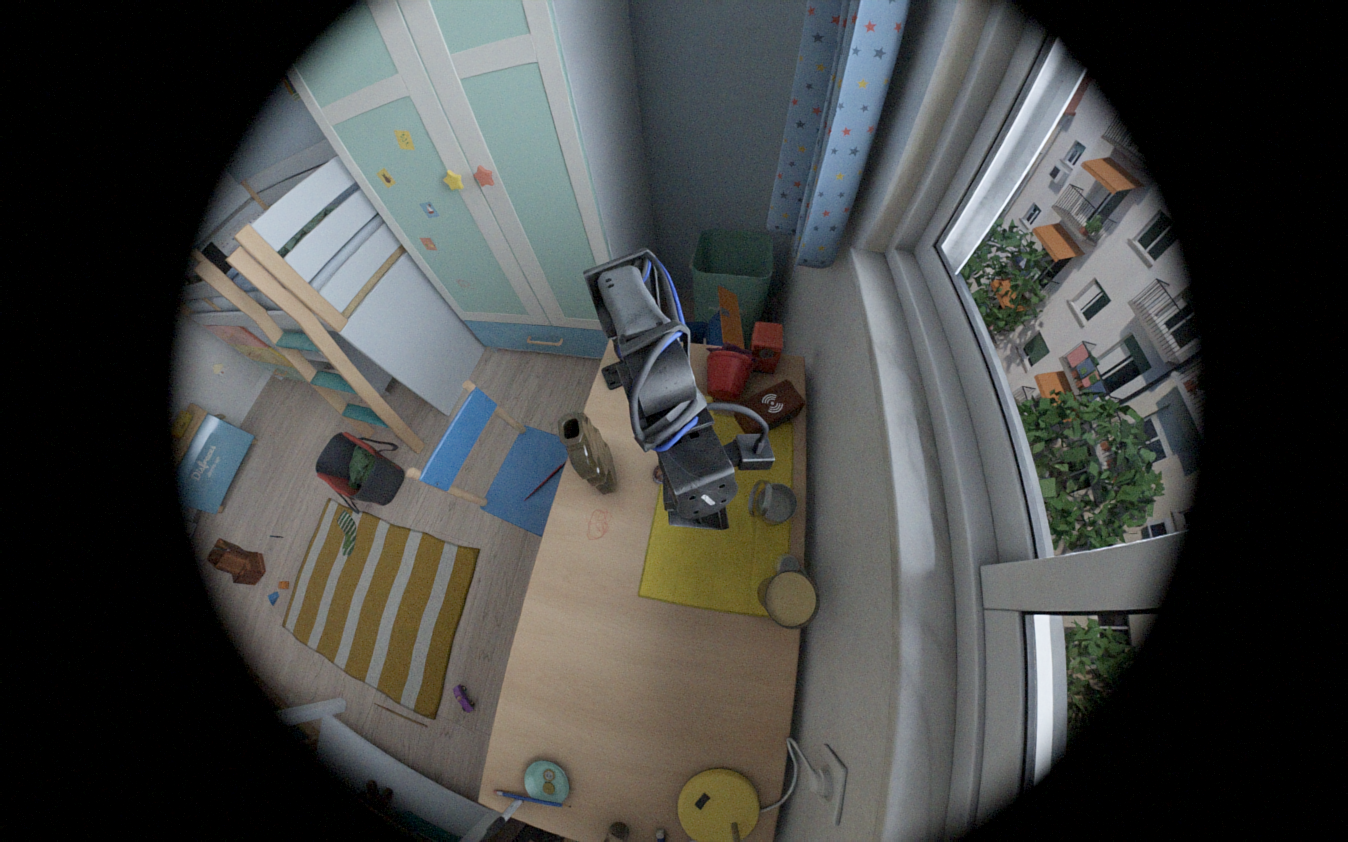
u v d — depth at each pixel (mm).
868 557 417
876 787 238
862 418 515
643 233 1328
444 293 1282
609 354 889
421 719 858
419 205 888
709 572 609
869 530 431
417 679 930
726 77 902
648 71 913
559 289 1185
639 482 707
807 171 601
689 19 757
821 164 458
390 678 917
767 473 706
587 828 372
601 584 603
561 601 586
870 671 335
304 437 1488
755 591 588
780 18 716
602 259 1024
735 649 537
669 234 1522
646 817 387
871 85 367
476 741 840
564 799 391
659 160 1206
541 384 1607
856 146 453
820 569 588
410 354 1250
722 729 467
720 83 922
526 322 1393
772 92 920
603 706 490
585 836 364
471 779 764
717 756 443
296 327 943
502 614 1081
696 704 491
